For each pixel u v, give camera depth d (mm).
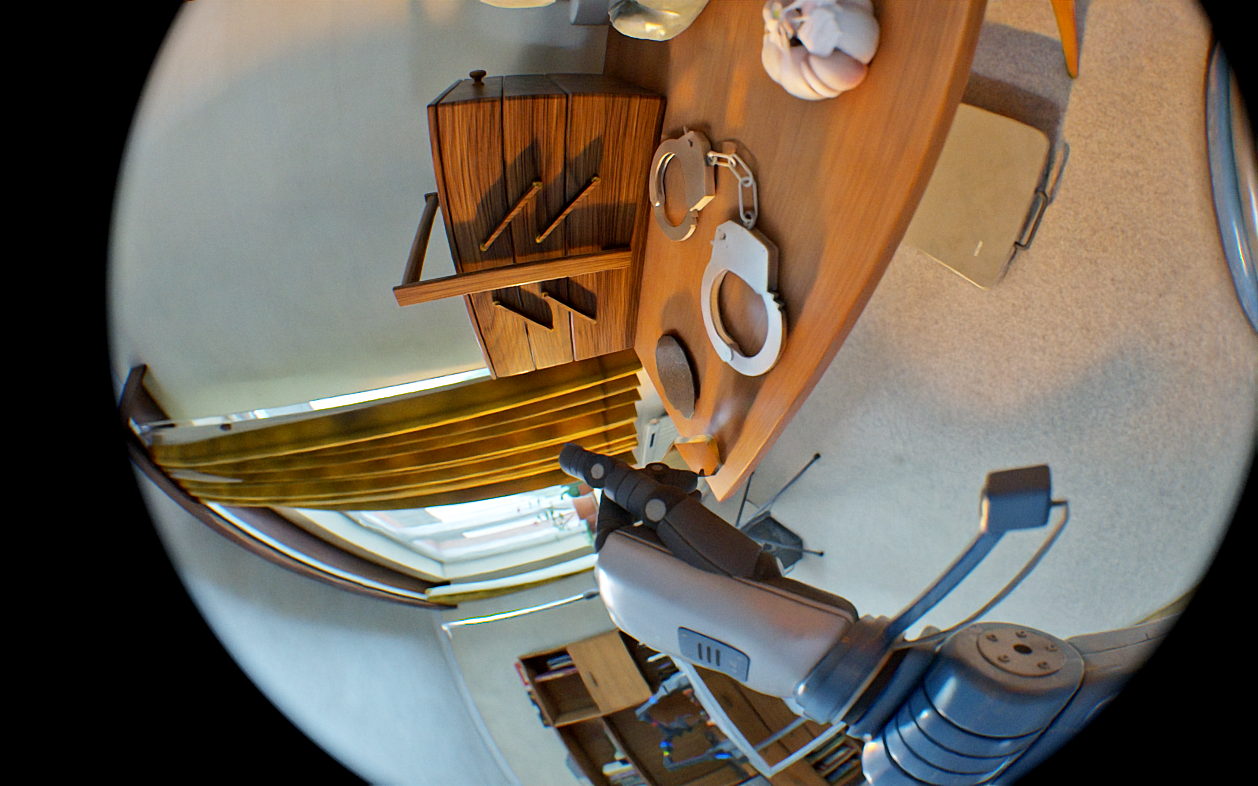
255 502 227
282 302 310
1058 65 321
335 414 338
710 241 235
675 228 277
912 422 836
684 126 249
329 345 407
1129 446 262
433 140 191
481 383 467
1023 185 420
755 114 179
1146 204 231
